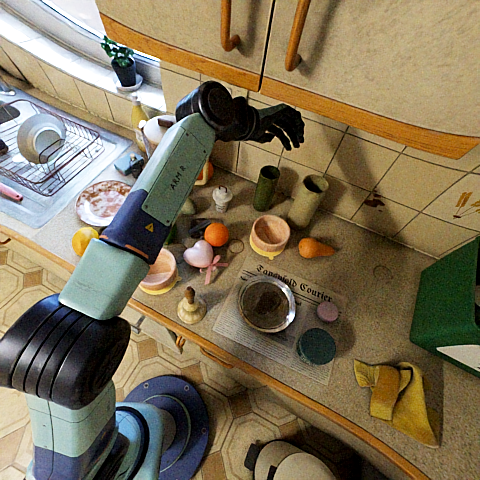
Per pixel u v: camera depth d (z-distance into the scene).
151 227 0.337
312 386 0.677
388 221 0.877
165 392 1.397
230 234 0.896
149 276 0.772
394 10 0.301
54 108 1.169
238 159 0.978
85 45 1.091
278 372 0.689
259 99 0.766
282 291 0.798
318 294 0.803
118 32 0.460
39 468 0.412
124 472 0.585
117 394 1.417
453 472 0.629
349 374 0.696
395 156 0.708
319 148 0.795
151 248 0.335
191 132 0.376
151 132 0.759
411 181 0.739
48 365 0.257
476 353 0.641
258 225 0.878
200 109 0.384
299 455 1.004
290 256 0.867
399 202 0.806
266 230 0.882
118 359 0.323
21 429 1.343
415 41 0.308
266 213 0.952
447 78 0.319
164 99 0.927
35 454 0.395
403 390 0.667
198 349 1.102
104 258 0.308
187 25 0.398
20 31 1.124
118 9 0.436
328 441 1.373
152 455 0.681
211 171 0.966
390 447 0.630
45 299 0.292
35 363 0.258
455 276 0.694
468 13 0.293
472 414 0.682
